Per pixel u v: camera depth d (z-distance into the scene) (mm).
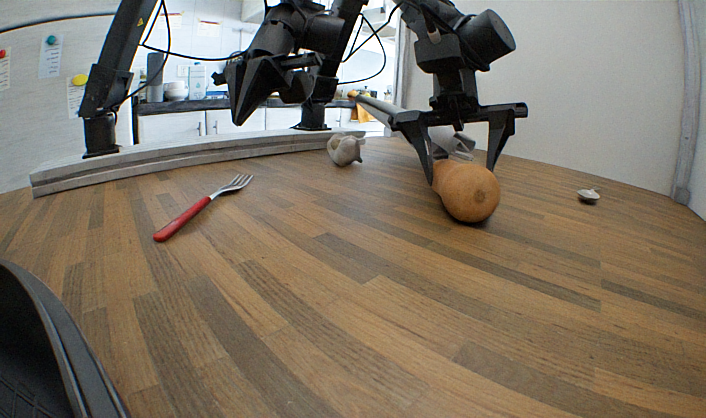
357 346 121
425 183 410
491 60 310
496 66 769
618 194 439
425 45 256
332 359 112
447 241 232
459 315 143
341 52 584
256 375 98
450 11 334
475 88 319
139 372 83
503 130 284
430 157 340
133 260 162
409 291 165
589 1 510
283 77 327
